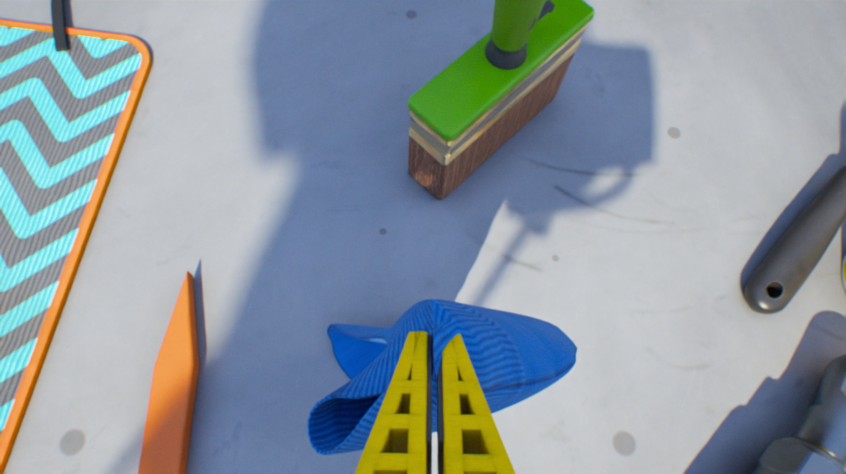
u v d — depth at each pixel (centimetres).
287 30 40.9
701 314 34.0
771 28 42.3
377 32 41.1
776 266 33.6
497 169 37.3
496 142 36.0
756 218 36.5
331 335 31.8
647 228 36.0
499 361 13.3
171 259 34.3
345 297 33.8
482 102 29.1
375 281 34.2
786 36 42.1
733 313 34.1
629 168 37.6
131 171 36.4
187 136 37.5
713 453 31.2
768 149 38.4
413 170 35.4
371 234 35.3
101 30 40.5
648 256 35.3
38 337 32.0
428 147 31.2
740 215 36.5
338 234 35.3
